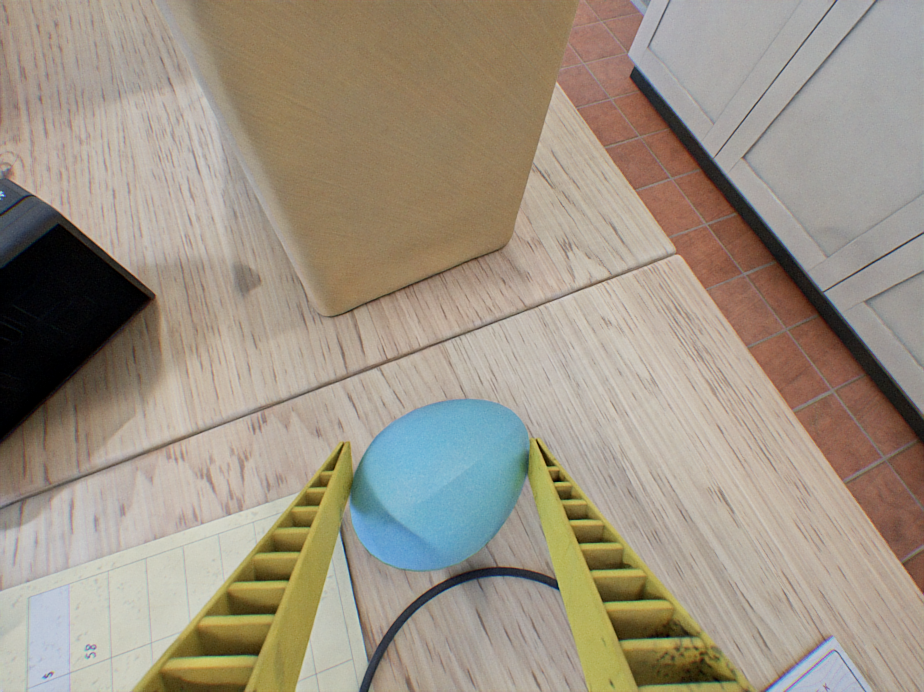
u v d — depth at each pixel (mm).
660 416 226
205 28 97
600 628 97
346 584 184
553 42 146
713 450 221
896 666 189
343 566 187
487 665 179
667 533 204
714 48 1316
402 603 185
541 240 263
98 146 266
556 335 239
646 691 82
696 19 1336
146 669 168
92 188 254
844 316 1231
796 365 1282
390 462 154
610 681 91
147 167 263
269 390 216
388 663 177
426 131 155
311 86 121
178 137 273
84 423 204
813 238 1243
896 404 1241
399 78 132
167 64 297
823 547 206
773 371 1269
